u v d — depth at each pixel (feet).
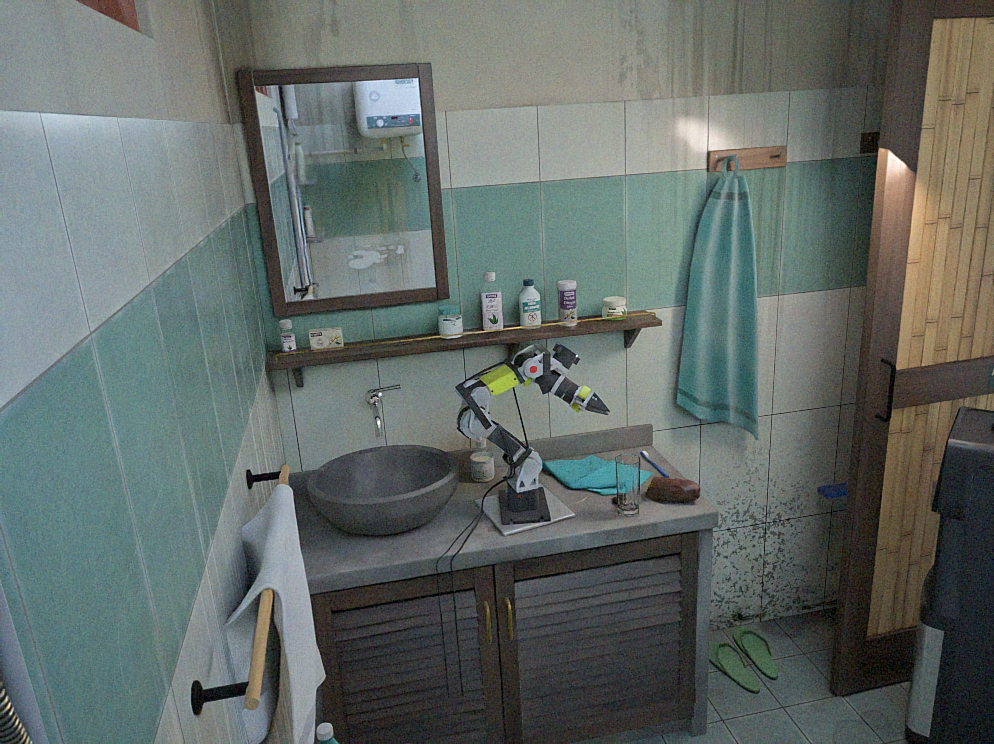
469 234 6.936
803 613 9.053
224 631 3.726
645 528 6.440
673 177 7.171
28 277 1.946
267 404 6.378
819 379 8.148
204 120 5.075
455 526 6.552
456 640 6.406
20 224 1.935
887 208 6.227
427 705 6.550
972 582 6.358
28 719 1.521
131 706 2.320
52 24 2.414
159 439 2.979
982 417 6.593
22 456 1.794
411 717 6.559
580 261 7.225
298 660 4.046
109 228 2.663
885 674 7.782
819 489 8.452
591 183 7.029
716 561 8.570
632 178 7.094
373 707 6.436
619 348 7.568
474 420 6.207
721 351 7.597
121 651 2.291
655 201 7.203
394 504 6.100
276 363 6.499
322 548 6.336
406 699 6.488
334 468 6.837
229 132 6.030
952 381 6.901
